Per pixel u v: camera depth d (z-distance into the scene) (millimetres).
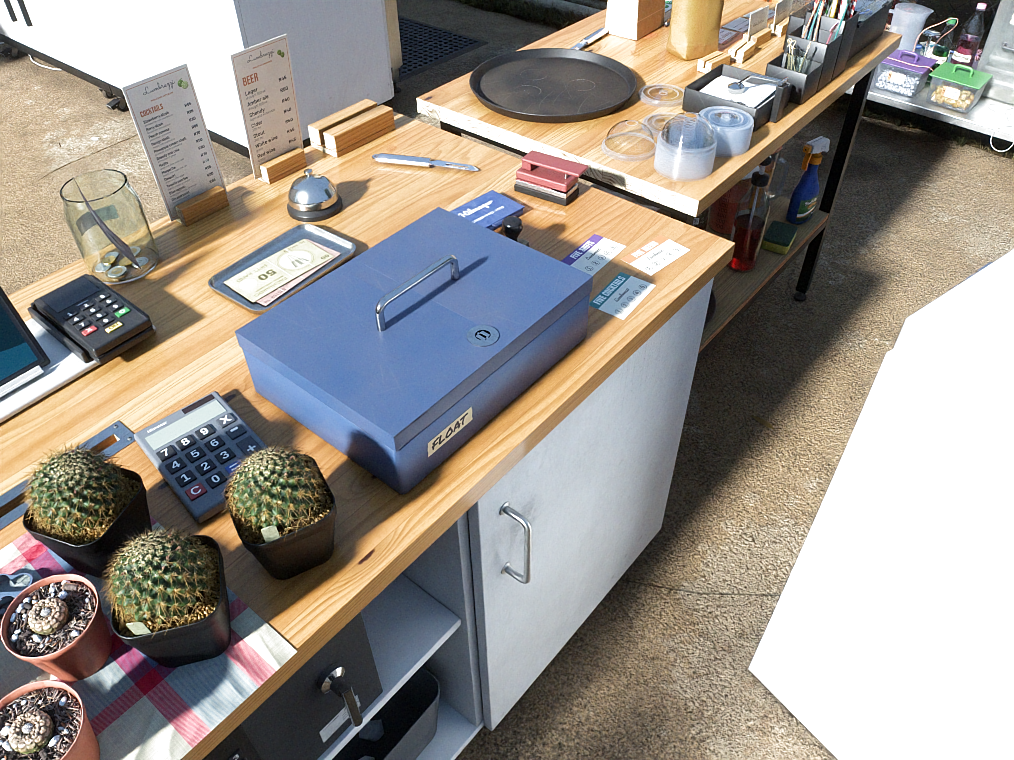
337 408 795
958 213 2617
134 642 619
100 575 731
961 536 922
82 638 628
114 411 908
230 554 764
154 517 797
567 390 926
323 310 887
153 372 956
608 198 1238
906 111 3096
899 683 1120
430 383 799
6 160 2969
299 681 813
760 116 1390
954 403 857
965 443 866
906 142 2989
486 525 921
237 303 1037
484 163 1323
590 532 1247
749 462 1833
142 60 2919
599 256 1122
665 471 1439
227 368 959
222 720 644
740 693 1431
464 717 1318
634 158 1332
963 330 858
